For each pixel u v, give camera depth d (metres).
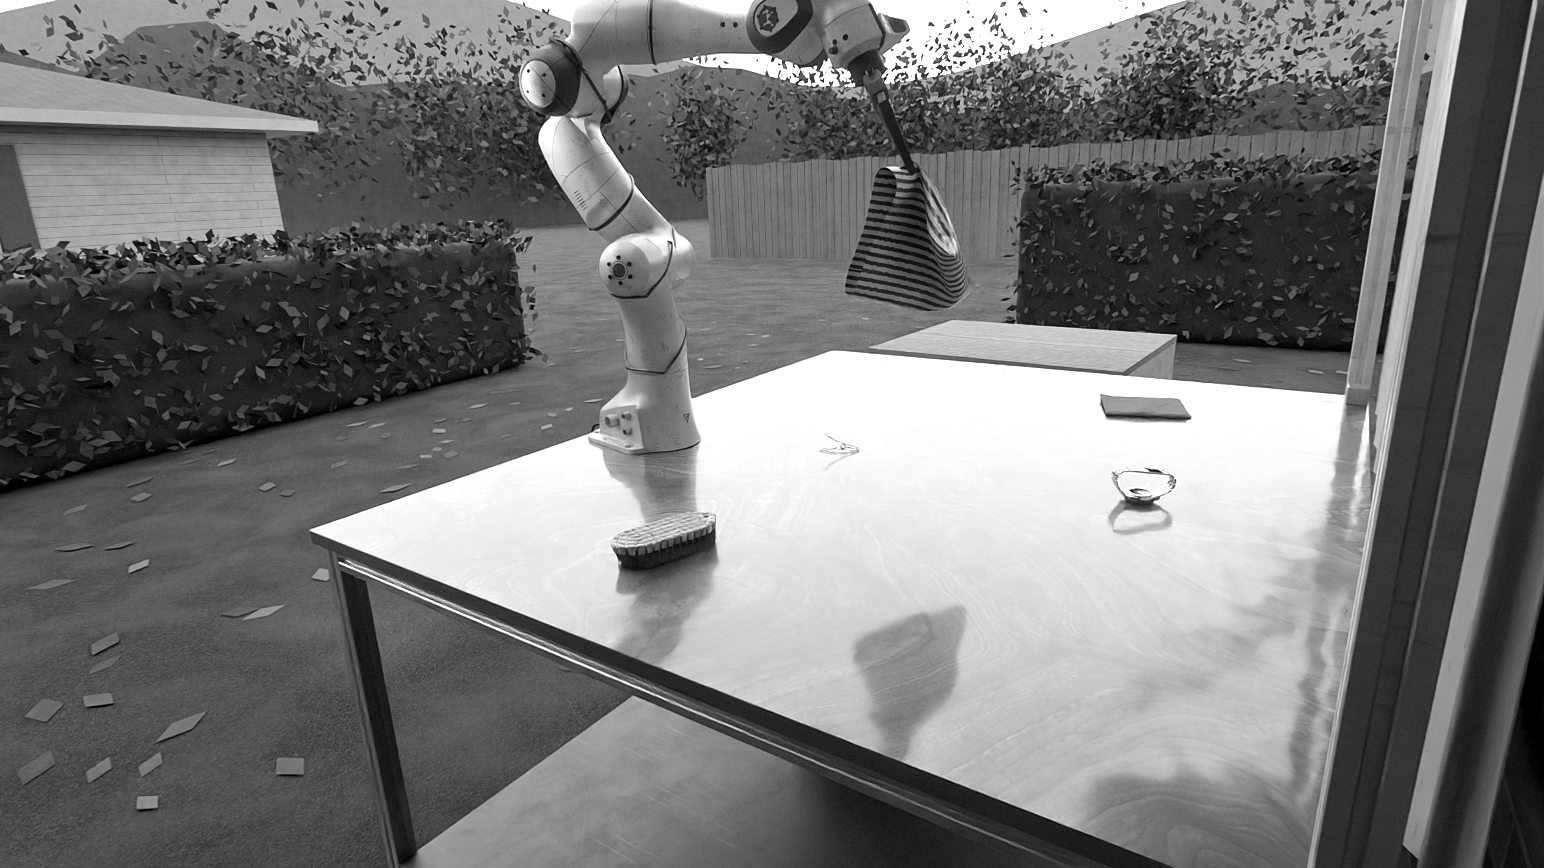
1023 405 1.710
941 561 1.015
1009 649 0.818
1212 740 0.674
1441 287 0.398
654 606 0.932
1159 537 1.058
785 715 0.729
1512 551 0.419
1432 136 1.213
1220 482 1.239
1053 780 0.636
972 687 0.758
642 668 0.827
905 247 1.247
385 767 1.294
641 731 1.645
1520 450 0.413
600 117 1.441
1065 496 1.208
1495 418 0.475
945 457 1.403
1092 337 2.596
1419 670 0.442
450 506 1.266
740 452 1.474
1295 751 0.656
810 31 1.190
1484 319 0.391
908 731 0.701
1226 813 0.596
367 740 1.287
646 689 0.851
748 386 1.975
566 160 1.404
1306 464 1.300
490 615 0.967
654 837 1.370
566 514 1.216
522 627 0.934
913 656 0.812
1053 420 1.595
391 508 1.267
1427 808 0.539
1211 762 0.648
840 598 0.934
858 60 1.168
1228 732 0.682
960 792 0.638
